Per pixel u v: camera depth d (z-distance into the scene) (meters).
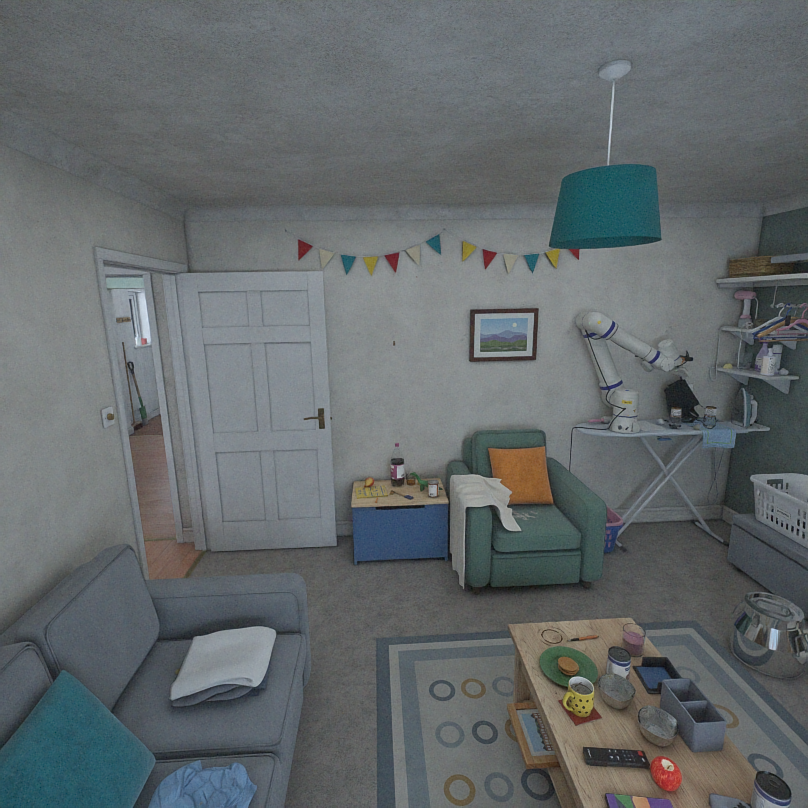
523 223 3.317
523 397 3.584
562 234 1.380
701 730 1.398
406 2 1.034
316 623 2.705
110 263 2.344
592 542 2.839
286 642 1.936
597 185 1.298
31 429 1.725
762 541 2.904
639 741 1.454
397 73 1.354
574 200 1.344
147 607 1.853
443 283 3.371
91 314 2.111
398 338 3.434
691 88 1.486
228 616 1.998
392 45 1.206
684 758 1.398
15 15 1.055
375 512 3.225
